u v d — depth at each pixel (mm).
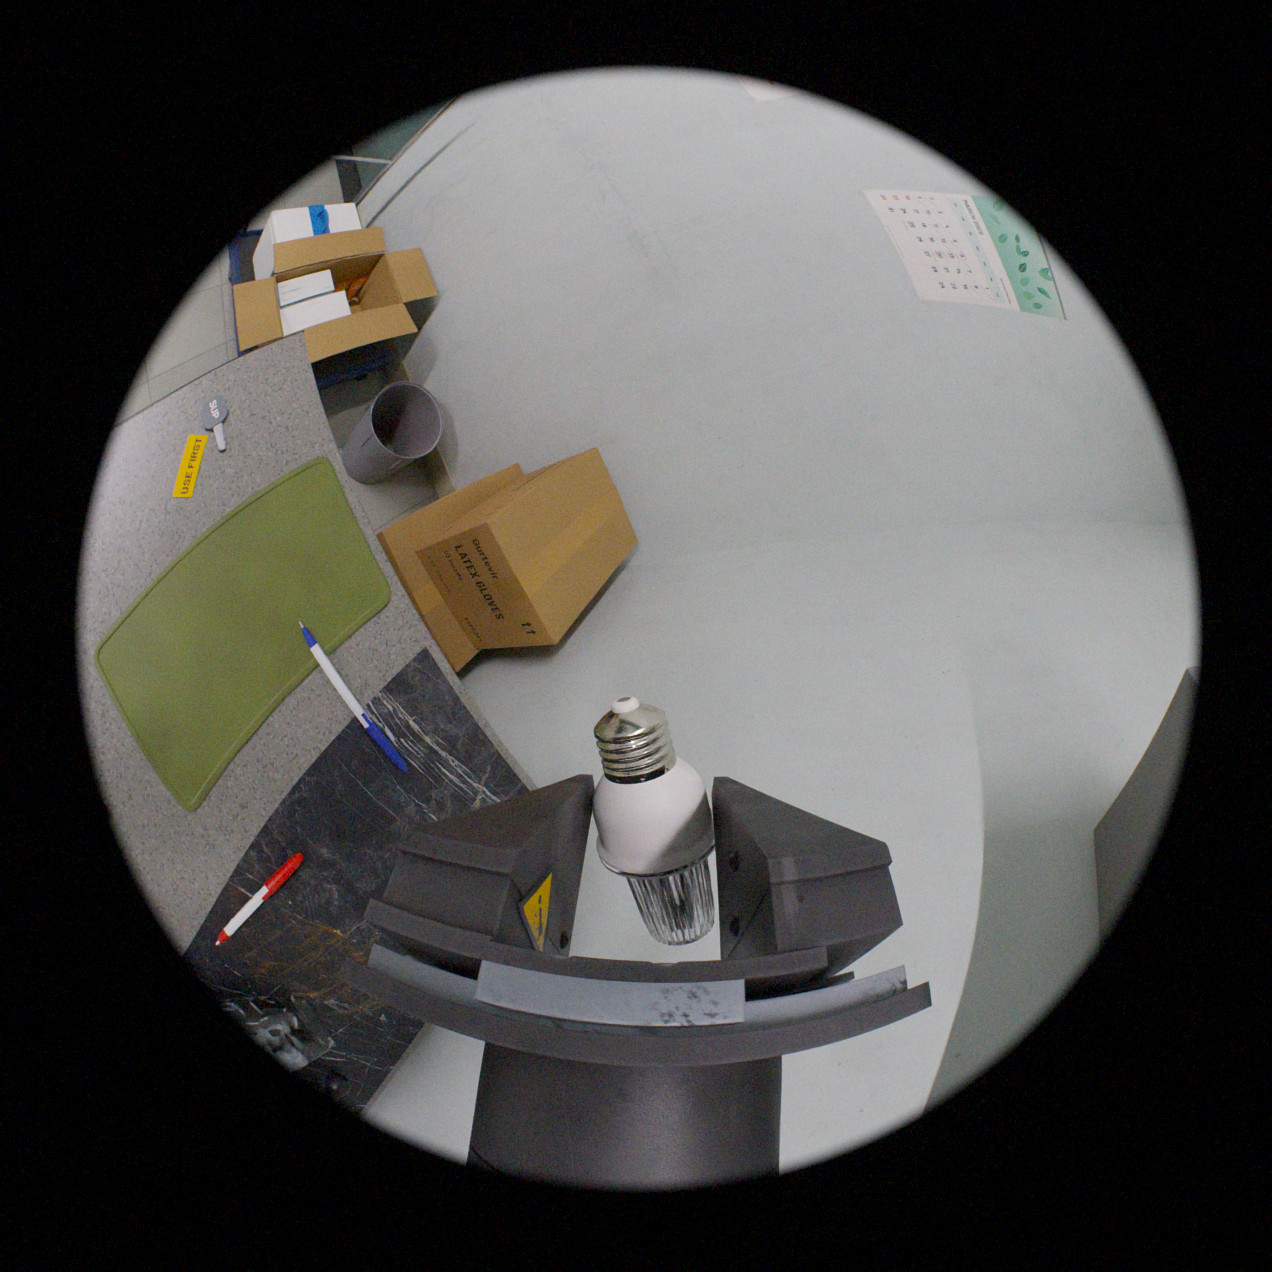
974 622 485
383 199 557
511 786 409
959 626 495
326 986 163
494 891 63
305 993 139
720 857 122
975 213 215
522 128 367
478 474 1184
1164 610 204
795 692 539
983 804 282
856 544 810
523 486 812
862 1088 104
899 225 360
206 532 159
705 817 142
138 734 91
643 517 1061
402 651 320
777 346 686
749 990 51
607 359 839
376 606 299
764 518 932
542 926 79
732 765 478
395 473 1138
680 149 395
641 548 1119
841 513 844
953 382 550
